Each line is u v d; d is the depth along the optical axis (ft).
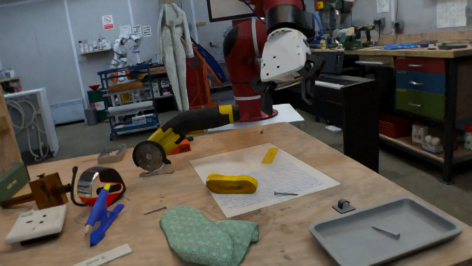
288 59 1.995
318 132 11.541
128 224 1.635
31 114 12.035
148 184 2.135
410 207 1.398
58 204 1.859
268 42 2.174
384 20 10.813
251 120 4.060
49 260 1.367
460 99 6.281
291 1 2.169
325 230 1.339
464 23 7.728
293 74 2.024
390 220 1.348
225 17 3.997
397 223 1.317
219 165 2.317
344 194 1.664
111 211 1.696
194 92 19.174
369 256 1.146
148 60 20.299
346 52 9.498
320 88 6.827
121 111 14.101
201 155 2.593
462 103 6.318
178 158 2.589
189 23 20.288
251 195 1.798
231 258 1.231
